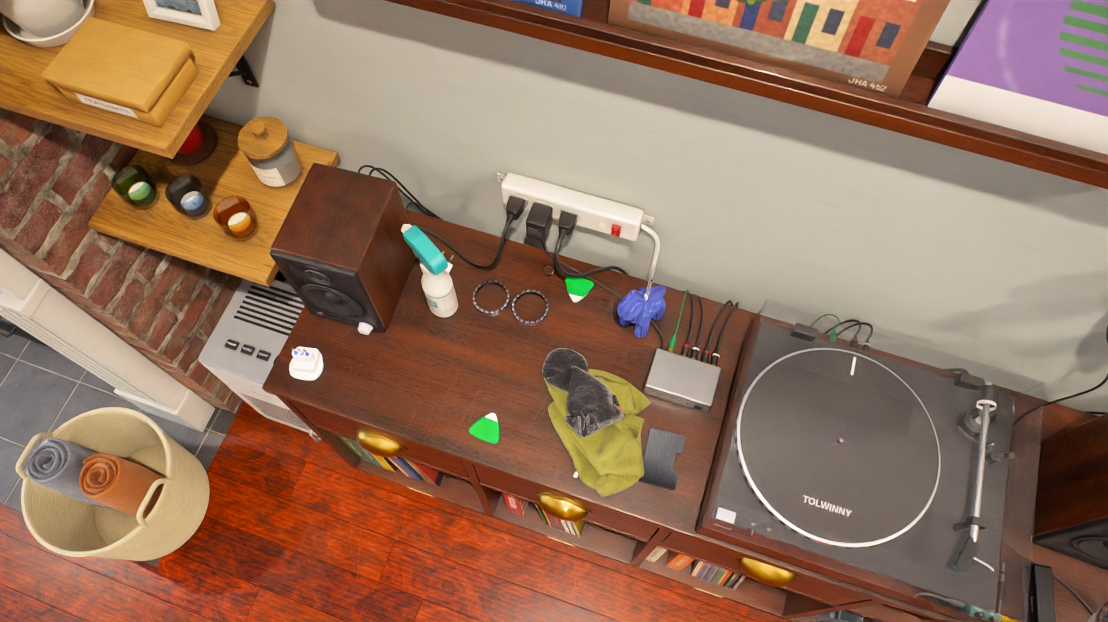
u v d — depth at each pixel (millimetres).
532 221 1200
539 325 1278
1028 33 669
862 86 767
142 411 2027
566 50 942
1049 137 743
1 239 1205
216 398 1917
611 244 1326
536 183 1213
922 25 696
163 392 1793
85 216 1305
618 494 1158
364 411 1215
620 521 1256
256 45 1149
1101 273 971
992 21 671
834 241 1104
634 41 790
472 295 1302
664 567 1648
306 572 1853
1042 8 648
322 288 1147
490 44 978
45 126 1174
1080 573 1105
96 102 928
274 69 1191
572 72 973
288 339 1268
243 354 1644
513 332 1272
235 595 1830
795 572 1117
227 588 1837
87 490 1572
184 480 1774
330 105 1230
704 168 1057
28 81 966
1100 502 985
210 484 1944
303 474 1955
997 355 1226
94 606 1818
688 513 1146
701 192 1108
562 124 1075
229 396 1970
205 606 1819
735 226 1155
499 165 1222
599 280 1313
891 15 698
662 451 1180
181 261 1607
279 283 1717
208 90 965
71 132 1228
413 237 1118
